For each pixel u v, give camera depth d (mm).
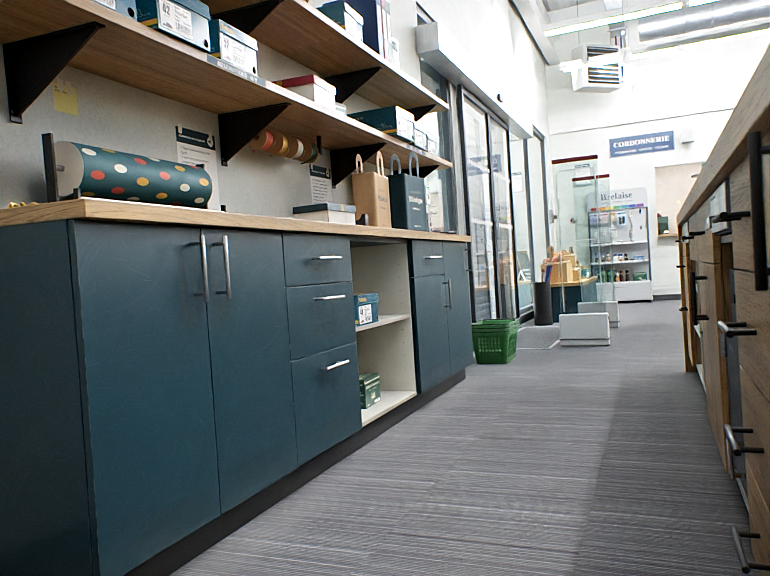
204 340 1698
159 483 1525
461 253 3989
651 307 8715
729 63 9388
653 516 1791
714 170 1336
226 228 1829
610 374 3965
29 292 1396
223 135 2434
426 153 3619
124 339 1447
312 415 2197
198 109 2330
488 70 6636
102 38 1633
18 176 1663
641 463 2246
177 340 1604
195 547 1719
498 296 6270
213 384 1723
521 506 1918
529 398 3417
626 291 9726
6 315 1425
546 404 3249
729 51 9382
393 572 1555
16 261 1406
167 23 1688
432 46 4527
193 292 1667
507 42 7613
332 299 2285
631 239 9960
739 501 1865
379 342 3256
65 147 1630
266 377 1954
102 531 1369
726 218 1064
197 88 2087
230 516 1860
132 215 1442
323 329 2300
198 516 1645
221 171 2433
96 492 1359
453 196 5321
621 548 1609
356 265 3283
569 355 4852
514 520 1818
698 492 1950
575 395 3420
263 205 2682
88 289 1364
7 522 1455
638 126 9875
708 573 1464
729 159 1104
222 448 1745
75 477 1372
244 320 1865
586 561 1551
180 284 1624
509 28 7763
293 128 2722
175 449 1579
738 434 1565
